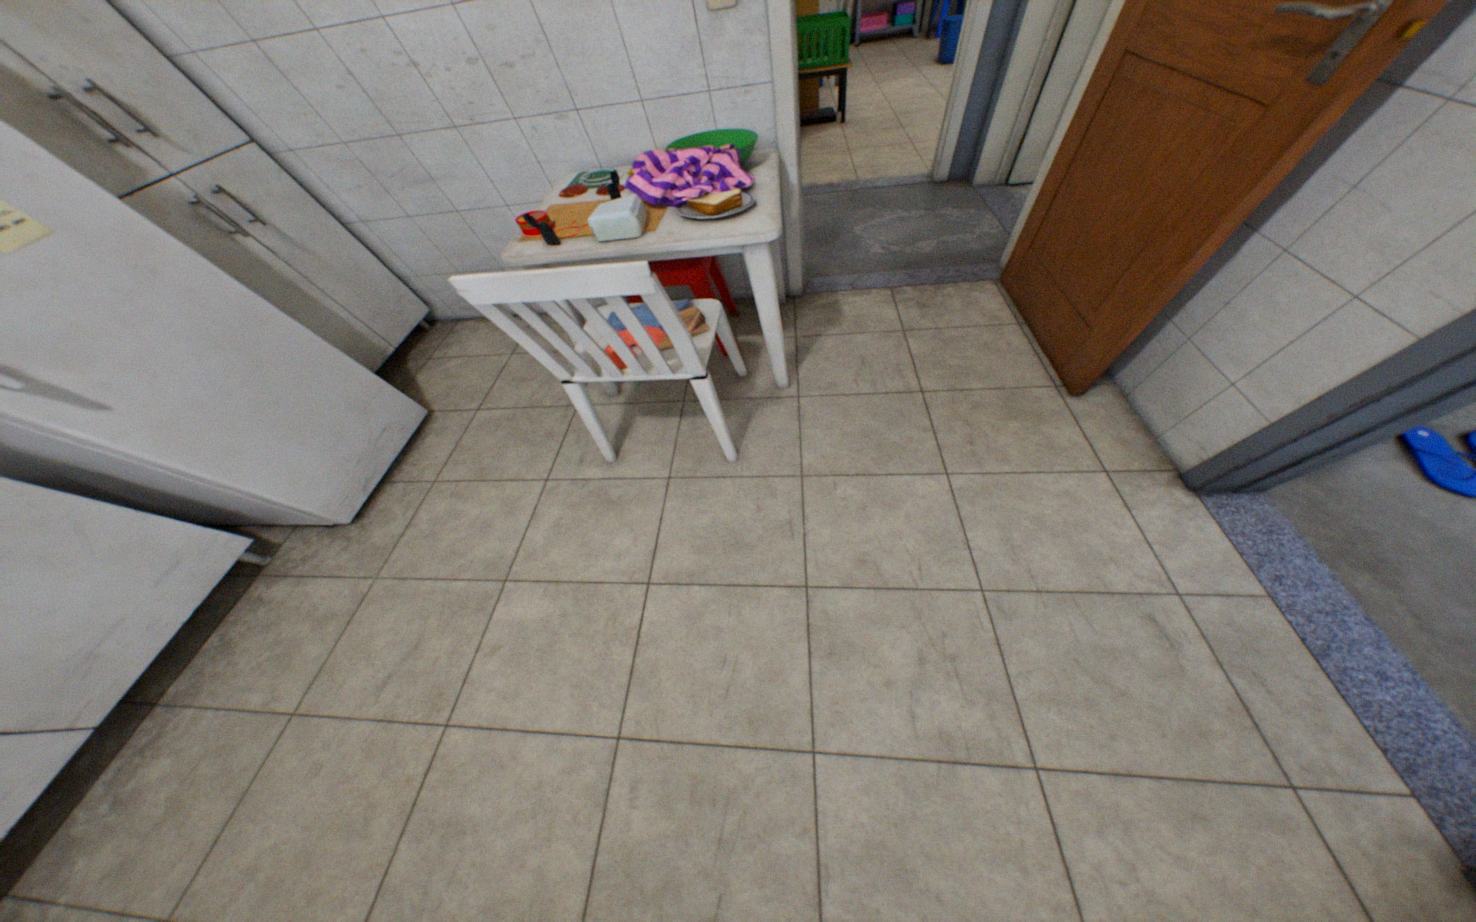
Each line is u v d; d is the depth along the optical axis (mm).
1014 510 1211
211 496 1227
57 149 1098
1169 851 767
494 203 1695
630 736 980
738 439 1505
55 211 892
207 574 1233
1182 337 1191
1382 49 645
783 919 773
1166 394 1254
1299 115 748
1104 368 1308
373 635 1212
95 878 936
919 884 779
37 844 990
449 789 959
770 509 1311
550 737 999
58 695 981
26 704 941
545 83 1338
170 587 1161
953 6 5188
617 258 1181
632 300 1587
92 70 1160
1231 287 1049
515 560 1308
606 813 898
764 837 845
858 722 944
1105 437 1326
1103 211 1237
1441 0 598
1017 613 1043
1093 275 1293
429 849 897
